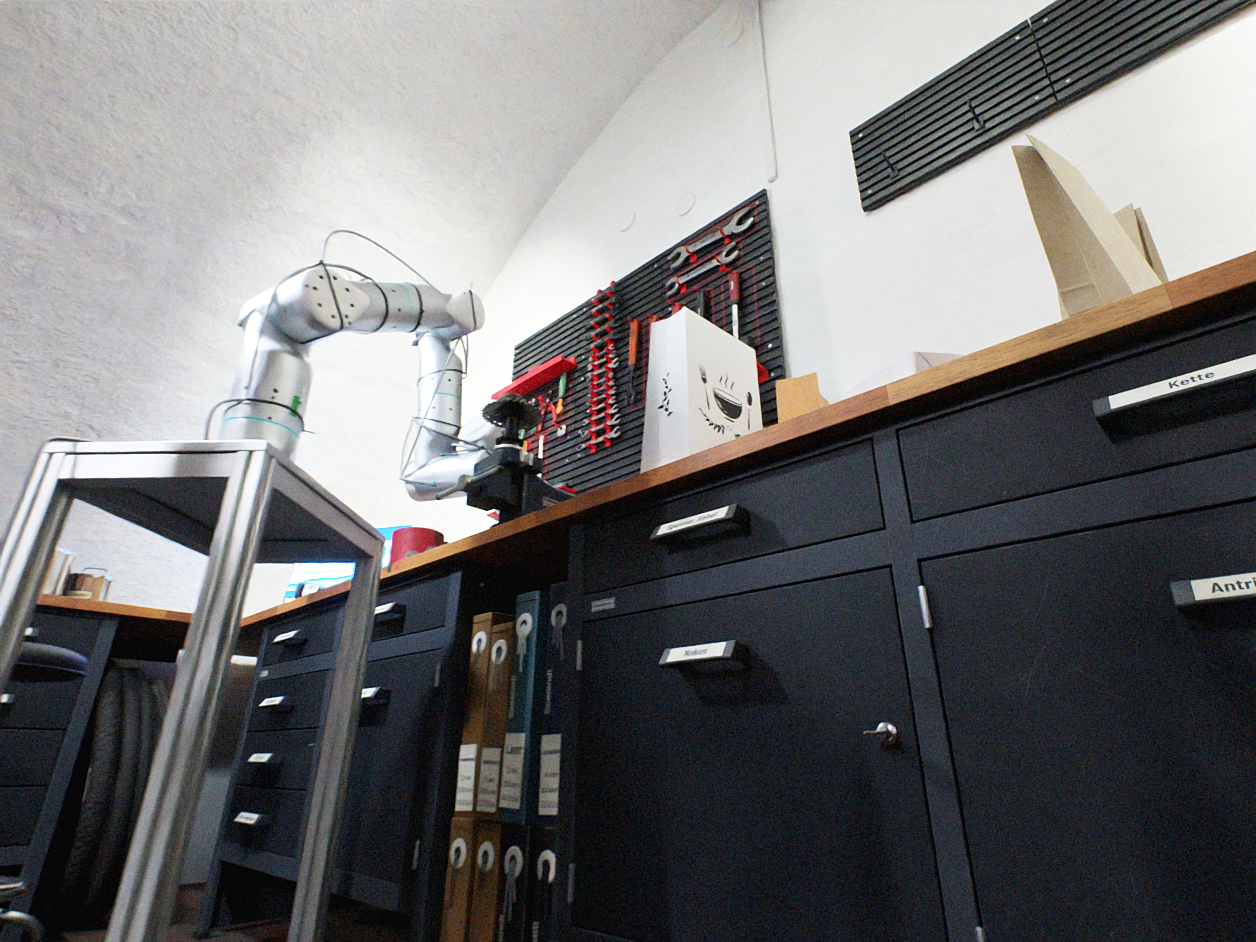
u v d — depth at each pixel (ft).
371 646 5.133
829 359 5.690
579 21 8.475
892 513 2.549
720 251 6.921
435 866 3.887
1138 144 4.466
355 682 3.892
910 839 2.182
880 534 2.559
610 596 3.480
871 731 2.238
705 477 3.244
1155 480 2.008
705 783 2.768
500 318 10.099
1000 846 2.009
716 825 2.677
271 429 3.730
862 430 2.745
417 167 9.215
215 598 2.771
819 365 5.744
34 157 7.302
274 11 7.556
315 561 4.256
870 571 2.547
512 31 8.387
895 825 2.225
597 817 3.110
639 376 7.266
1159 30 4.494
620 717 3.193
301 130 8.356
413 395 10.756
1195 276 2.004
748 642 2.825
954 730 2.187
